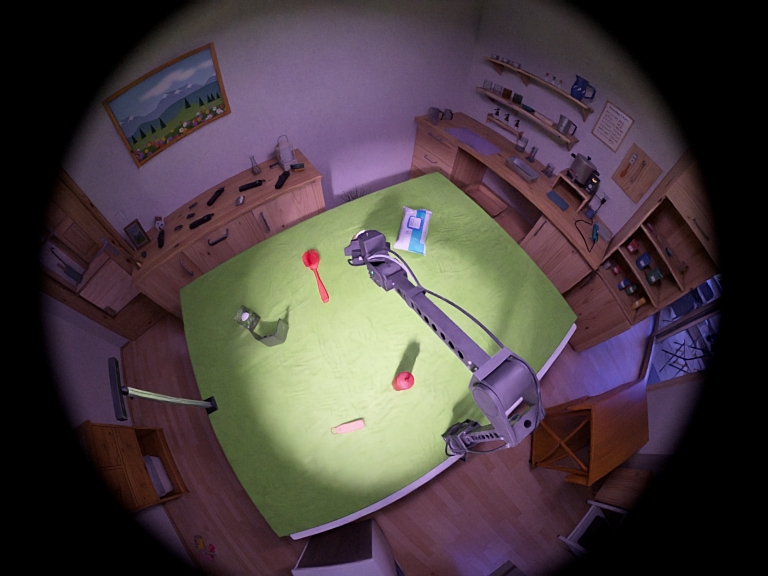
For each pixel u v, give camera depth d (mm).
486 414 320
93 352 885
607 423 660
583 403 863
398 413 738
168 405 1217
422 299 491
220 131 952
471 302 960
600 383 1417
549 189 1270
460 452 533
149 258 912
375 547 632
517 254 1106
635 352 1530
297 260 1031
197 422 1209
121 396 262
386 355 841
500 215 1901
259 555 682
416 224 1054
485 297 974
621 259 1133
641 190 756
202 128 857
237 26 480
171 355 1438
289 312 907
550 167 1417
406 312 929
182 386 1328
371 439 688
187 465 991
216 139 974
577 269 1144
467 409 743
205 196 1149
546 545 661
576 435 1119
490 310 944
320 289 949
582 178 1048
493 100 1466
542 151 1399
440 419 727
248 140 1122
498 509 976
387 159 1951
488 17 843
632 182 791
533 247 1415
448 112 1608
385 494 582
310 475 604
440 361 835
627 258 881
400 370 815
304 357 822
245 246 1278
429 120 1630
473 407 746
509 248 1123
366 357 835
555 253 1263
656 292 771
